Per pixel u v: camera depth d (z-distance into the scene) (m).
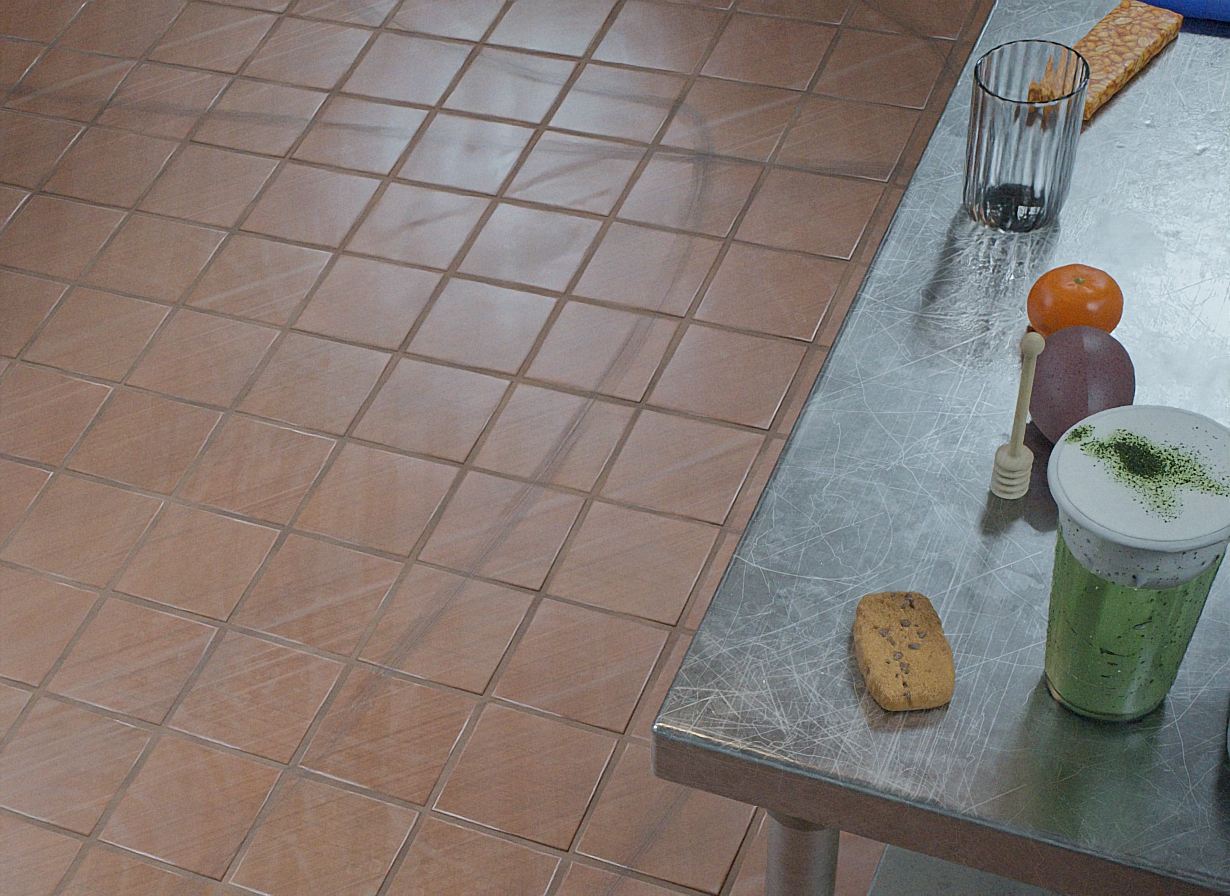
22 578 2.540
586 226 2.794
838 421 1.243
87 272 2.894
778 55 2.961
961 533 1.175
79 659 2.444
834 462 1.223
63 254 2.925
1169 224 1.306
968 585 1.151
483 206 2.852
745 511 2.432
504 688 2.321
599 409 2.573
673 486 2.473
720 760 1.115
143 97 3.133
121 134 3.081
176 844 2.254
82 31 3.269
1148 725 1.076
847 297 2.630
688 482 2.474
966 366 1.256
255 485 2.581
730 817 2.168
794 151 2.825
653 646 2.326
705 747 1.114
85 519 2.588
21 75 3.218
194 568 2.507
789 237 2.717
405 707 2.326
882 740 1.095
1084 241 1.308
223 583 2.484
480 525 2.480
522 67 3.032
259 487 2.577
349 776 2.277
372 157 2.956
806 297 2.642
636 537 2.431
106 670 2.427
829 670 1.129
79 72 3.198
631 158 2.868
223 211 2.931
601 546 2.431
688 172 2.831
